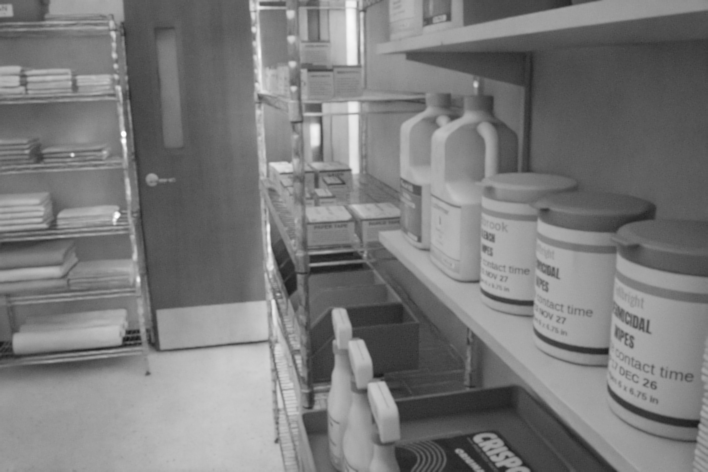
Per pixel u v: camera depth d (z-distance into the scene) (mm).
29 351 3263
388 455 827
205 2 3287
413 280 2112
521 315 869
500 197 843
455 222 996
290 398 2568
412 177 1195
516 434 1218
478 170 1025
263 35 3386
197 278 3621
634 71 928
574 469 1096
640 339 564
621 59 956
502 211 846
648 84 900
